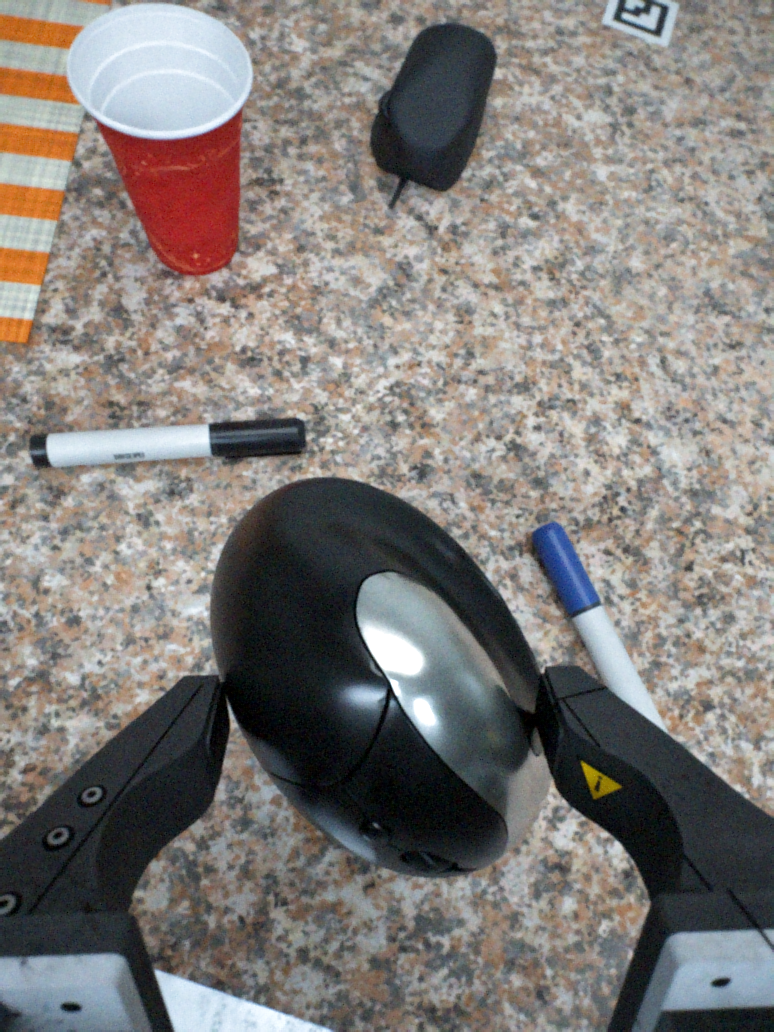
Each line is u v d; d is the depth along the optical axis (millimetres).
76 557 338
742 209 473
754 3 549
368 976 295
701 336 432
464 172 452
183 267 389
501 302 421
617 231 452
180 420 368
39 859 118
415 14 495
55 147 414
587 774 146
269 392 381
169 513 351
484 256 431
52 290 384
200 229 360
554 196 455
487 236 436
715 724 351
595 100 490
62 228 398
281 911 299
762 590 379
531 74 490
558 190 457
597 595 349
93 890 113
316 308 402
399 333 404
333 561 150
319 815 151
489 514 373
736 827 123
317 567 150
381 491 180
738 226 467
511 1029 295
